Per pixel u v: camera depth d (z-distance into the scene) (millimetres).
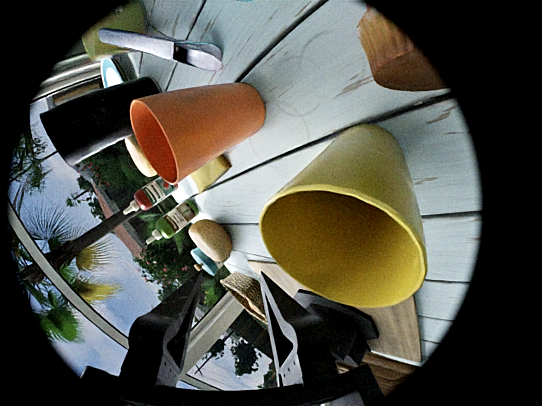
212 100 113
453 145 69
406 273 51
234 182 275
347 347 234
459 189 78
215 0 103
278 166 195
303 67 111
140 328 64
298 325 75
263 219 78
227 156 246
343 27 74
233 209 333
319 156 78
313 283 89
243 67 141
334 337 239
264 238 87
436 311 135
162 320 74
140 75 259
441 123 69
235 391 52
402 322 179
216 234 365
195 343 584
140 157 324
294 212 105
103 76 311
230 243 392
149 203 407
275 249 94
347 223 115
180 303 93
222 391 51
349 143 73
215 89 119
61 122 151
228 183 288
